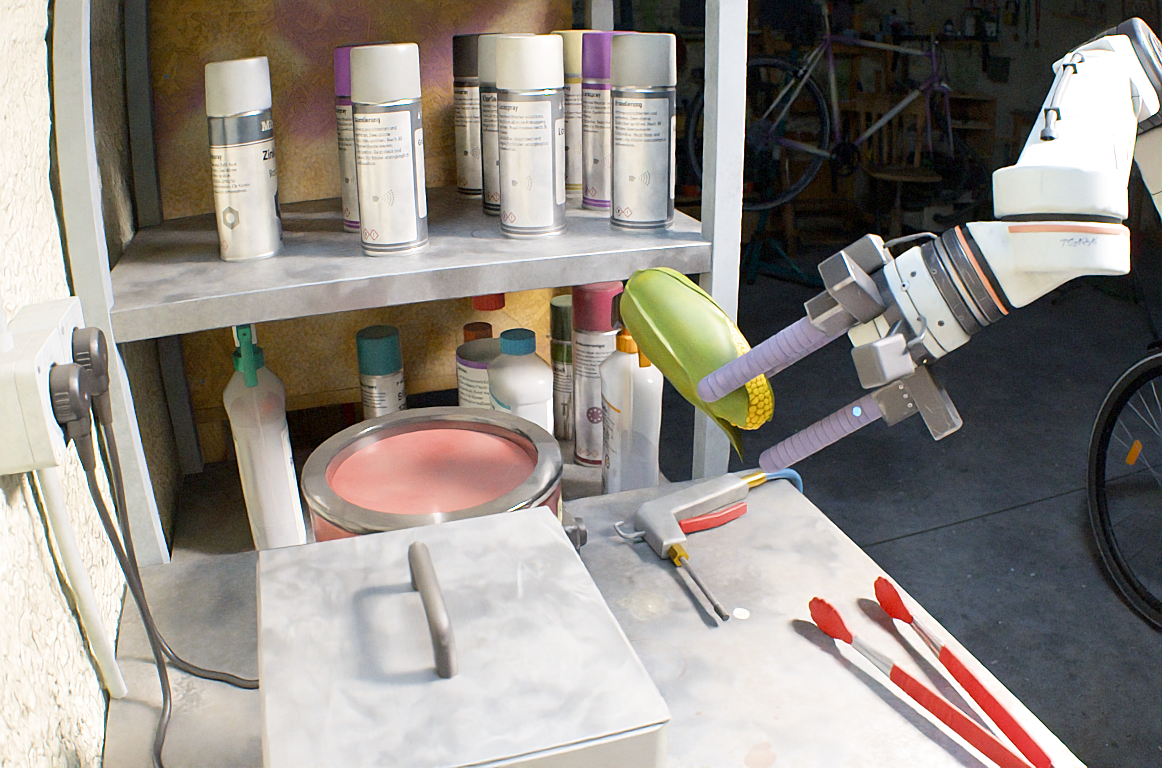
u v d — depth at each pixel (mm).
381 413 1116
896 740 592
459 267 799
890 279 544
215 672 644
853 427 588
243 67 763
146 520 786
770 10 5103
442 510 647
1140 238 4822
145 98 958
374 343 1079
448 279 800
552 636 417
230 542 1007
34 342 477
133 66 937
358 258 830
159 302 724
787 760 581
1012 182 495
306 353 1202
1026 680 1879
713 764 581
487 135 953
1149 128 751
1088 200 467
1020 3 5626
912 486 2714
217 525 1040
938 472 2792
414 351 1253
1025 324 4124
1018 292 507
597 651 407
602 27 1111
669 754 590
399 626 422
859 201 5823
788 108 4042
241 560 798
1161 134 747
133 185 1030
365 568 466
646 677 391
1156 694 1773
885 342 485
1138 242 4844
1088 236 470
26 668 456
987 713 599
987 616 2107
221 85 764
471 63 1004
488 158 963
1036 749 544
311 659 397
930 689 606
